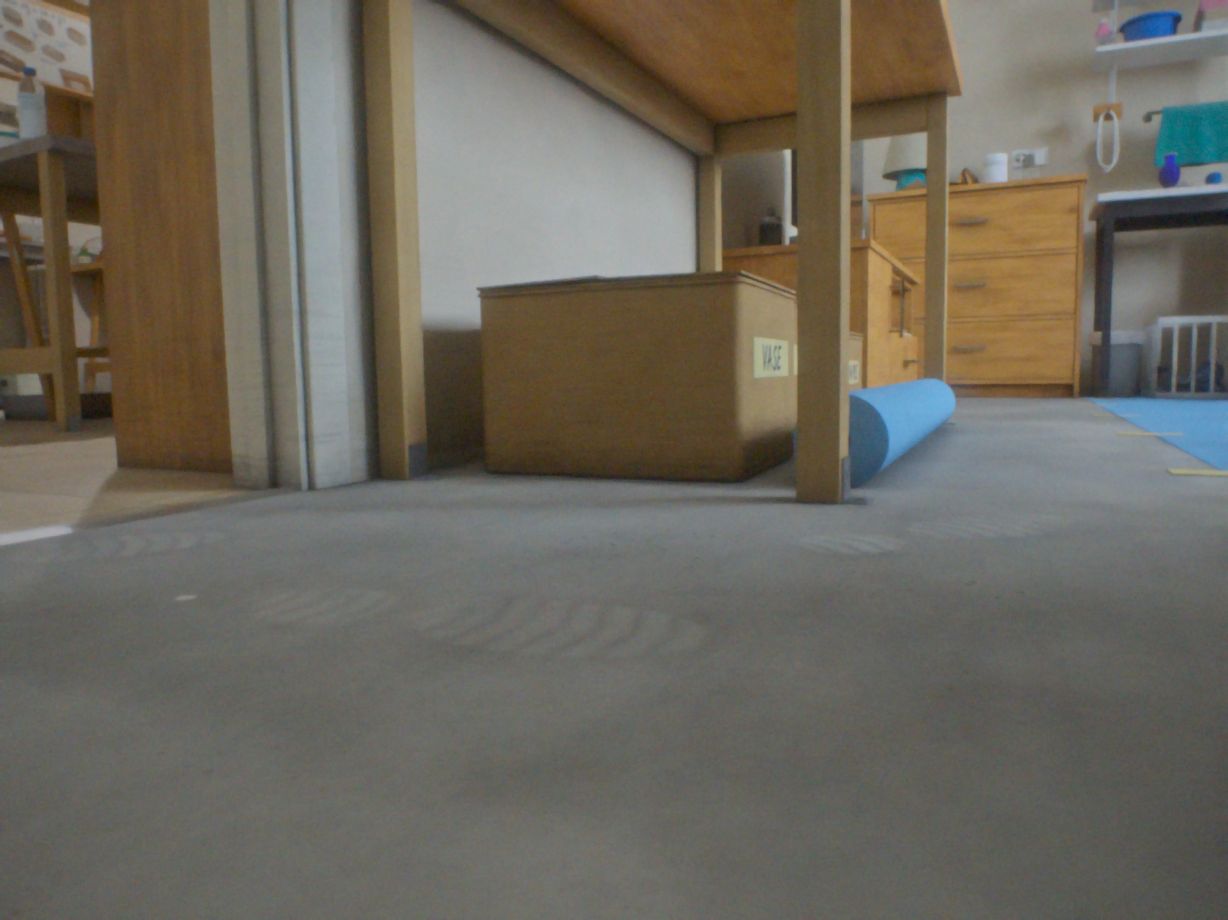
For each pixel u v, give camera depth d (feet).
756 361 3.353
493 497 2.969
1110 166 11.053
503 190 4.376
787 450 3.955
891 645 1.320
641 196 5.937
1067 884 0.696
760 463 3.465
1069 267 10.284
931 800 0.843
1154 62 10.710
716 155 6.795
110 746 0.994
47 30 8.418
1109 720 1.018
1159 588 1.609
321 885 0.718
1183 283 11.249
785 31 4.845
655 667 1.245
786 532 2.246
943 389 5.444
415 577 1.820
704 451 3.247
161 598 1.672
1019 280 10.554
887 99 6.115
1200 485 2.936
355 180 3.408
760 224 8.087
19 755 0.969
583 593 1.668
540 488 3.177
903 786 0.873
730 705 1.098
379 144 3.374
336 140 3.305
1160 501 2.616
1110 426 5.743
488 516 2.579
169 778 0.914
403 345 3.436
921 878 0.713
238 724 1.058
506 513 2.628
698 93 5.942
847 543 2.091
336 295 3.288
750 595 1.630
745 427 3.226
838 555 1.960
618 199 5.606
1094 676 1.165
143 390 4.073
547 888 0.711
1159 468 3.429
